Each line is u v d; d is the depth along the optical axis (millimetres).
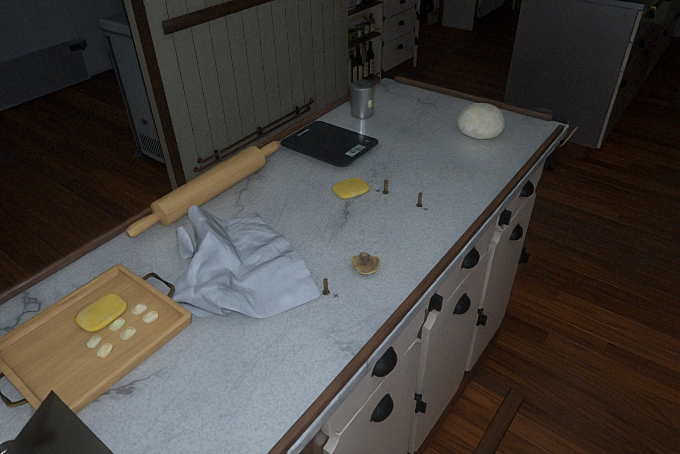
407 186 1191
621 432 1648
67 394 750
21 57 3785
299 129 1438
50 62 3971
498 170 1238
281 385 766
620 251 2368
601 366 1859
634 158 3040
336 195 1169
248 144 2930
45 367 790
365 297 909
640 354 1895
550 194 2756
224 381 774
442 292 1097
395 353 945
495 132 1344
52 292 937
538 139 1359
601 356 1895
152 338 833
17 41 3723
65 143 3381
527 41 2876
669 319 2027
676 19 4145
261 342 833
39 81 3956
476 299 1393
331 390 735
